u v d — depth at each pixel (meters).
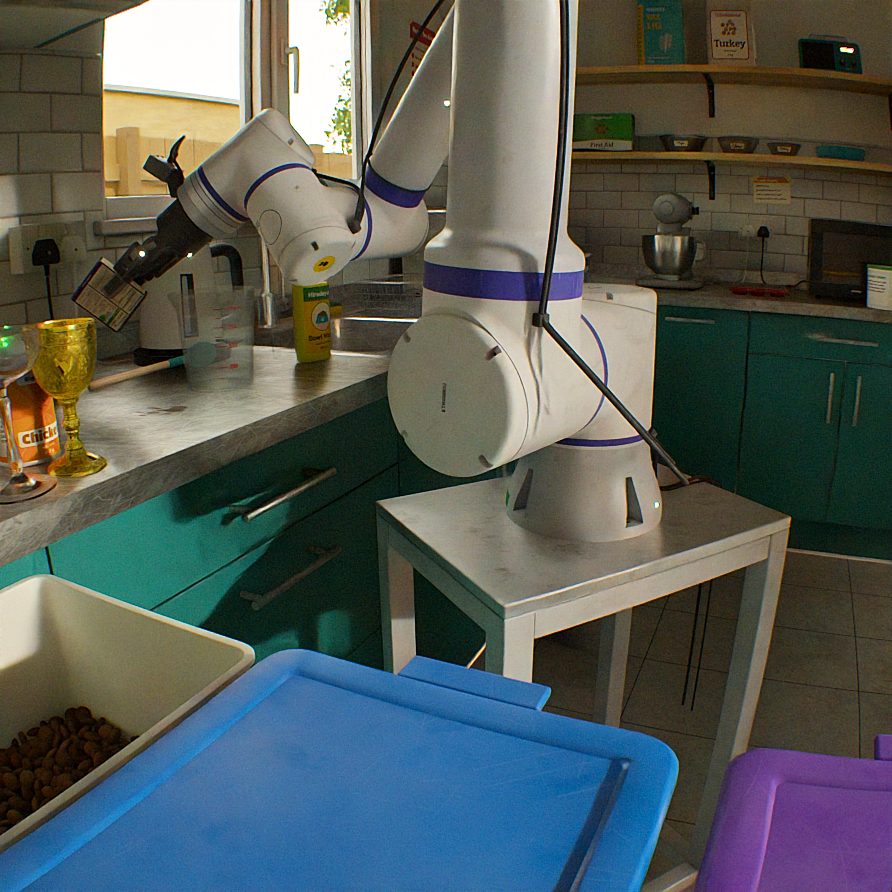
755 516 0.916
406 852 0.299
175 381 1.156
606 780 0.340
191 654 0.513
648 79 2.731
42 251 1.159
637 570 0.796
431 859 0.295
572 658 1.984
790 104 2.605
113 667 0.564
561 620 0.764
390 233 0.980
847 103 2.496
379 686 0.420
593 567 0.797
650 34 2.614
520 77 0.616
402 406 0.741
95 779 0.350
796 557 2.513
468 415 0.688
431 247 0.695
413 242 1.026
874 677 1.758
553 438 0.754
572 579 0.772
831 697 1.704
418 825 0.316
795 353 2.339
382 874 0.286
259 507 0.926
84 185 1.296
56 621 0.589
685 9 2.673
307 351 1.260
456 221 0.683
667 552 0.826
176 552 0.854
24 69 1.107
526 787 0.339
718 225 2.866
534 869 0.287
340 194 0.924
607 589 0.785
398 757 0.363
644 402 0.862
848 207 2.610
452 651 1.672
